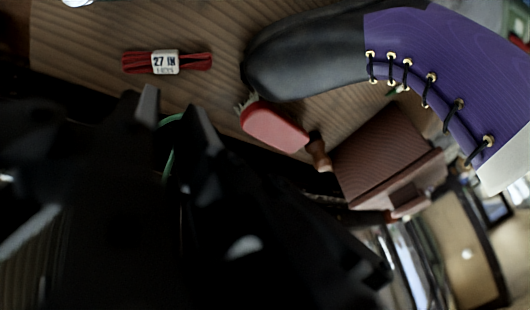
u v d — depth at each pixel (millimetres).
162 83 207
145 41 162
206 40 181
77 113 199
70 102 196
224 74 221
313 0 166
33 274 105
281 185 61
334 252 53
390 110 321
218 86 232
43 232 139
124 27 142
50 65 132
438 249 1677
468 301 1132
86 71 160
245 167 56
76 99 205
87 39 134
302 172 524
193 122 70
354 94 293
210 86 229
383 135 325
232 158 54
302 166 545
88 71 161
